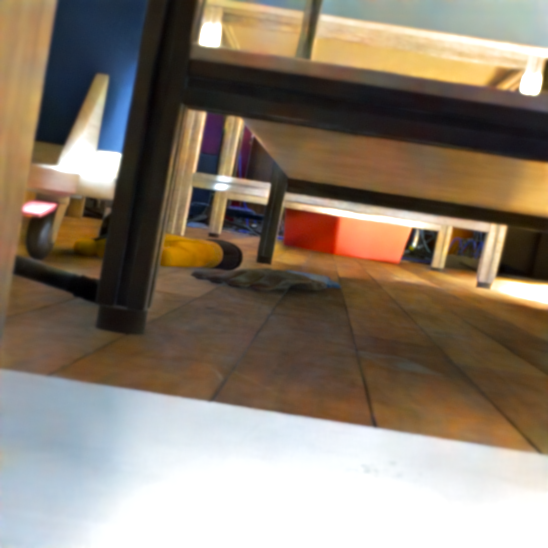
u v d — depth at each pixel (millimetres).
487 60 2823
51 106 1493
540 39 2795
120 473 320
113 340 693
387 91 700
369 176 1754
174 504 296
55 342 641
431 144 725
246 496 316
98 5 1471
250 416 445
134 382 542
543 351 1126
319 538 287
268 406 532
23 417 377
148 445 363
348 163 1511
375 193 2266
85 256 1565
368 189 2237
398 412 576
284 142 1305
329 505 321
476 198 1929
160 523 283
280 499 319
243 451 377
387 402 606
